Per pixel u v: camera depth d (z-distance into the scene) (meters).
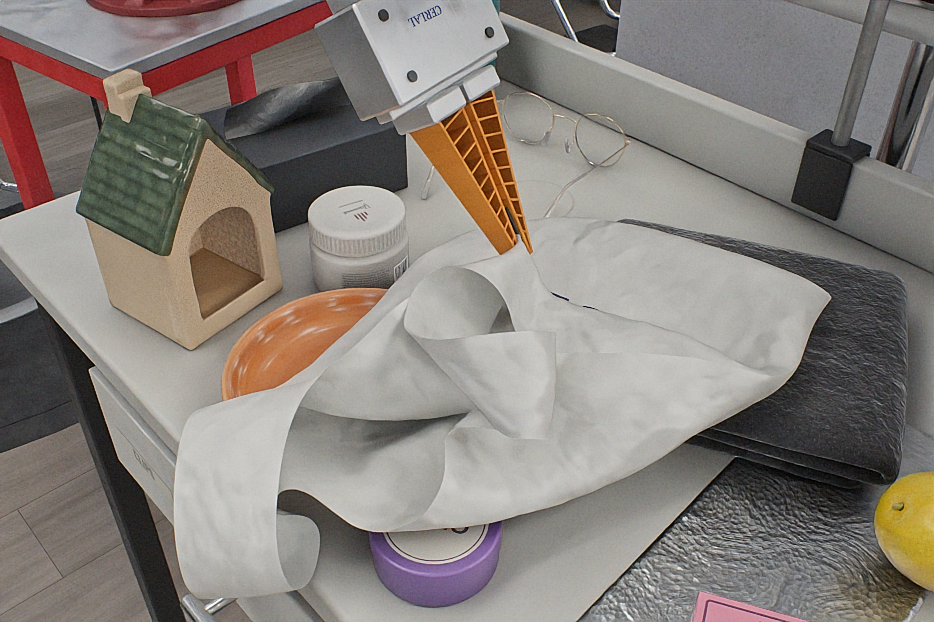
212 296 0.647
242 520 0.424
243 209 0.633
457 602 0.457
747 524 0.499
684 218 0.739
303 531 0.488
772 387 0.494
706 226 0.730
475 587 0.458
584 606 0.459
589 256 0.593
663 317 0.560
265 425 0.437
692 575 0.473
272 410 0.442
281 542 0.487
